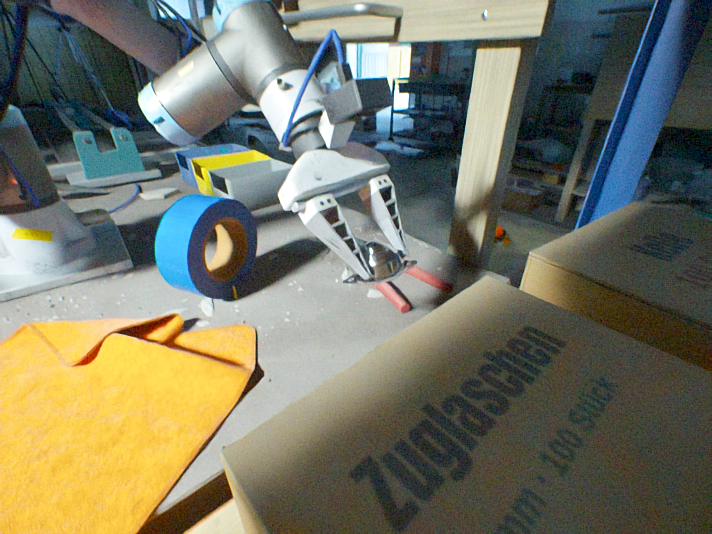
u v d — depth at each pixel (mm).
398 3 501
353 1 560
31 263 507
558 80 4976
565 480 133
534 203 2906
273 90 330
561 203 2685
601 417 156
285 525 120
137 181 937
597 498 128
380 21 533
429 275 510
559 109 5502
